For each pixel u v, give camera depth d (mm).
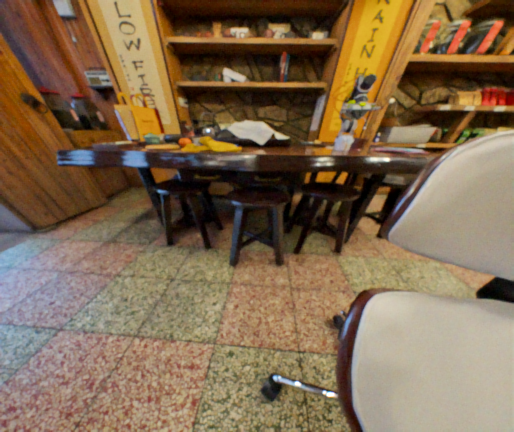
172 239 1152
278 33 1420
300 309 765
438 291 861
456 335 215
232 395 515
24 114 1123
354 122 1048
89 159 772
